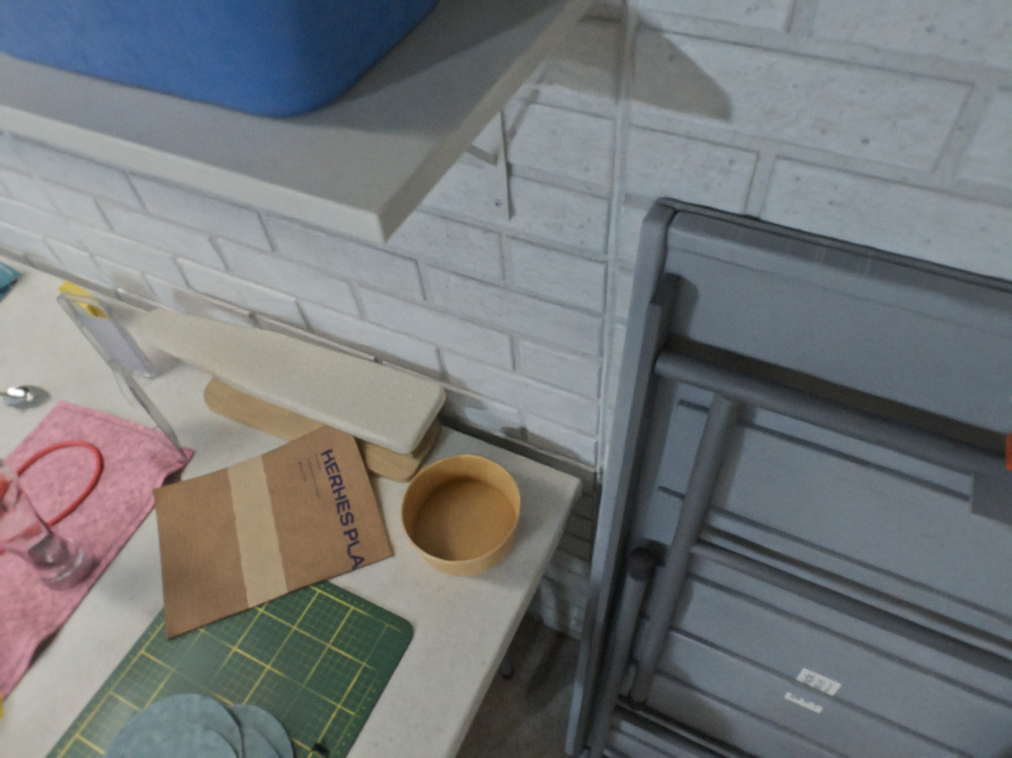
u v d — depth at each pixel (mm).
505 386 921
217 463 1009
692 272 590
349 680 815
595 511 1073
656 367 615
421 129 381
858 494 664
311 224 854
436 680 813
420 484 921
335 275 914
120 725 798
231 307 1107
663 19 490
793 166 522
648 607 954
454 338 891
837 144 496
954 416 568
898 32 429
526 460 986
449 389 991
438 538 912
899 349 552
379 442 898
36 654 855
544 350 825
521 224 691
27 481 1002
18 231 1255
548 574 1345
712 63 493
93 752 782
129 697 816
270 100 374
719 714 1057
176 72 382
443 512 935
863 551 709
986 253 506
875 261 527
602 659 1100
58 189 1068
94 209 1065
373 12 388
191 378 1109
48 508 973
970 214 491
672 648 995
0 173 1115
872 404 594
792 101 488
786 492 704
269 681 819
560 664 1532
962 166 471
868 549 704
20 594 898
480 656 827
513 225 697
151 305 1237
